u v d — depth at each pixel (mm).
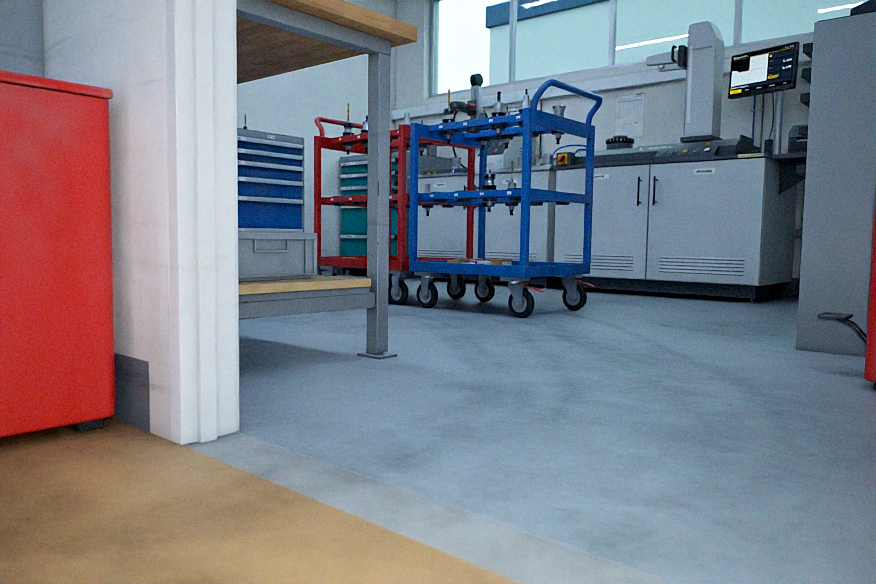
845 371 1769
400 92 6171
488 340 2214
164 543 729
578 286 3174
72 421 1102
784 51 3860
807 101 2096
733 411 1334
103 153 1114
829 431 1203
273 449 1057
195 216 1062
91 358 1119
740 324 2746
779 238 3851
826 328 2066
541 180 4441
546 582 660
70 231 1082
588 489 906
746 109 4259
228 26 1088
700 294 3856
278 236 1690
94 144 1102
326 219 5699
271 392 1437
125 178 1149
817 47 2044
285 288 1617
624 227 4082
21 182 1025
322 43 1869
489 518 807
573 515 820
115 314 1199
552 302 3580
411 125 3142
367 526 780
